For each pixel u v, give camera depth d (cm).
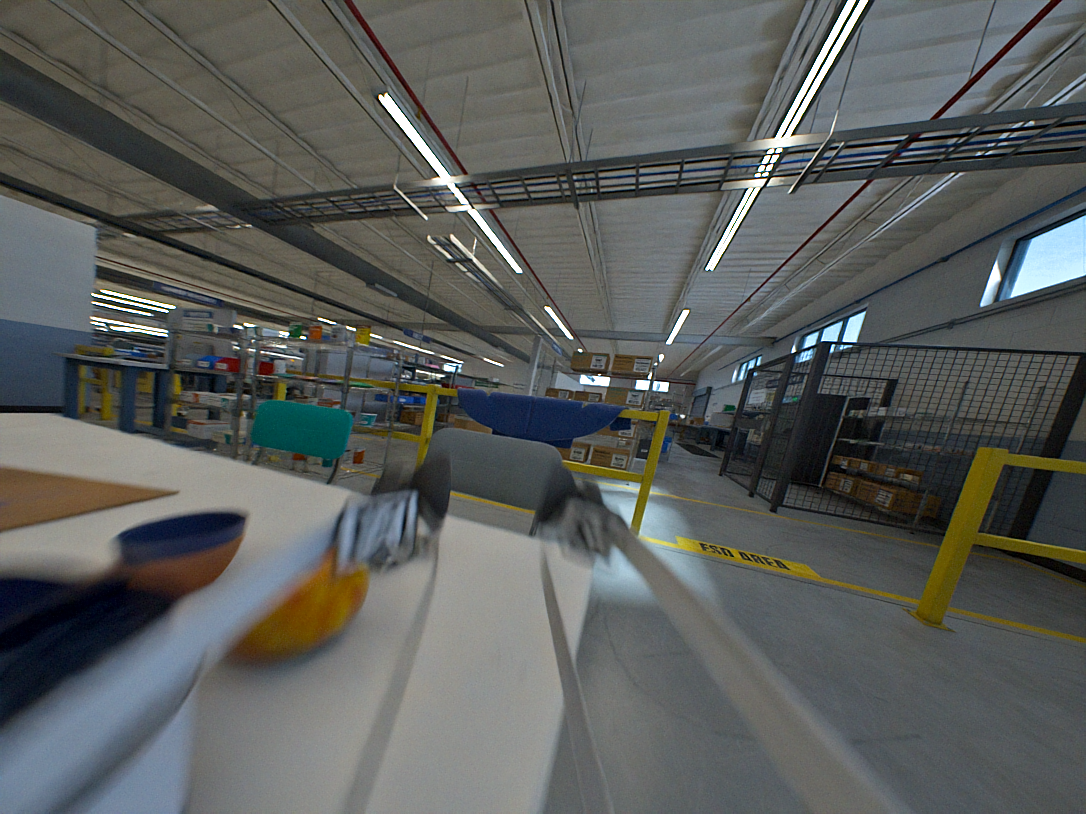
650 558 7.4
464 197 238.3
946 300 294.7
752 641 92.2
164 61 224.1
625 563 130.8
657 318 736.5
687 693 72.0
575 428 146.8
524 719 14.6
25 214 255.1
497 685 16.2
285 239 347.8
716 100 227.0
